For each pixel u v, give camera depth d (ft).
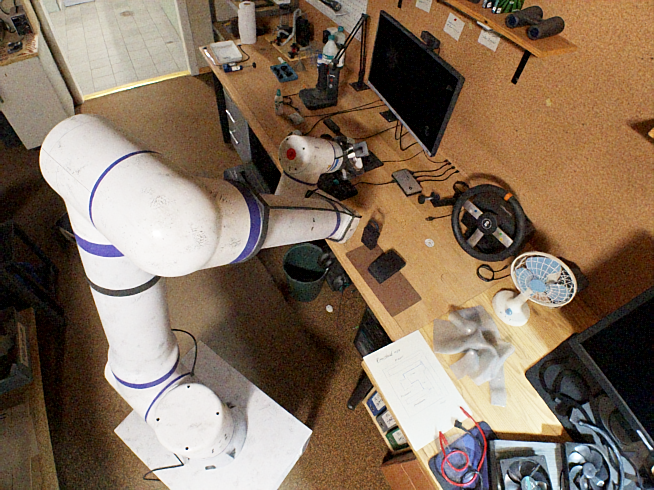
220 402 2.577
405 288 4.003
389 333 3.711
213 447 2.536
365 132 5.648
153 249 1.262
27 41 6.907
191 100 9.944
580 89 3.298
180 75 10.718
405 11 4.997
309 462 4.972
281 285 6.659
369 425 5.330
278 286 6.642
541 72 3.599
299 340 6.061
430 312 3.860
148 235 1.243
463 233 4.558
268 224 1.861
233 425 2.942
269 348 5.940
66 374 5.379
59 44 8.462
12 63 6.548
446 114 3.752
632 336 2.531
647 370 2.460
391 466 4.279
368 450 5.118
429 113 4.032
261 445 3.208
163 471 3.003
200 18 9.589
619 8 2.677
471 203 4.124
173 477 2.983
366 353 5.639
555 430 3.181
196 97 10.047
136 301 1.937
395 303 3.883
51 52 8.274
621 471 2.851
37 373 4.717
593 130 3.338
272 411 3.395
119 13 13.505
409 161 5.310
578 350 2.981
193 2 9.167
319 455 5.037
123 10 13.701
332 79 4.853
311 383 5.651
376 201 4.773
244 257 1.742
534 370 3.514
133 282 1.835
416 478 3.592
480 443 3.052
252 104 5.894
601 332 2.767
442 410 3.253
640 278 3.388
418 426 3.158
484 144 4.691
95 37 12.146
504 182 4.623
